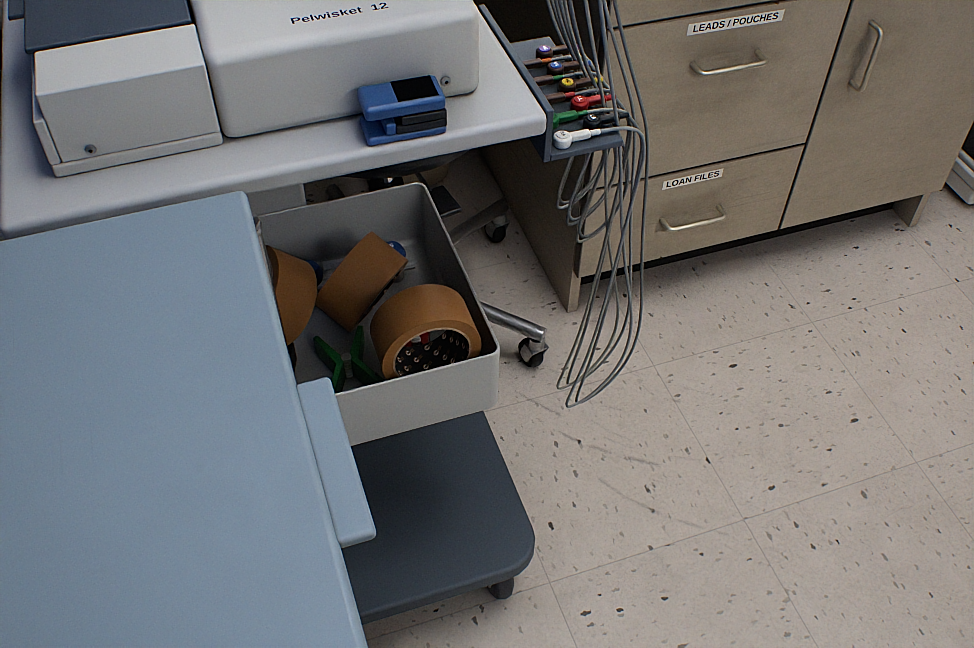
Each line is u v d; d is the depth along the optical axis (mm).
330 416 489
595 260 1530
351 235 1103
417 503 1214
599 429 1478
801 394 1529
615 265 901
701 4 1226
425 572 1151
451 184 1860
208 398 493
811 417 1499
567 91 807
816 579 1313
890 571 1322
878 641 1253
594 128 774
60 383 497
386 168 1164
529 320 1627
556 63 825
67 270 553
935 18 1386
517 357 1572
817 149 1513
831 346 1598
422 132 694
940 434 1479
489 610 1277
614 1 700
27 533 438
